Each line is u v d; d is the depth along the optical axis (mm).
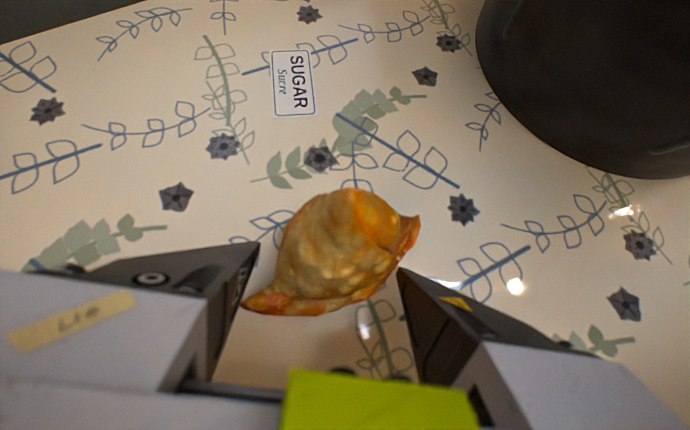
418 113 186
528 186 174
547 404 56
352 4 217
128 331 50
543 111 170
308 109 180
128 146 163
